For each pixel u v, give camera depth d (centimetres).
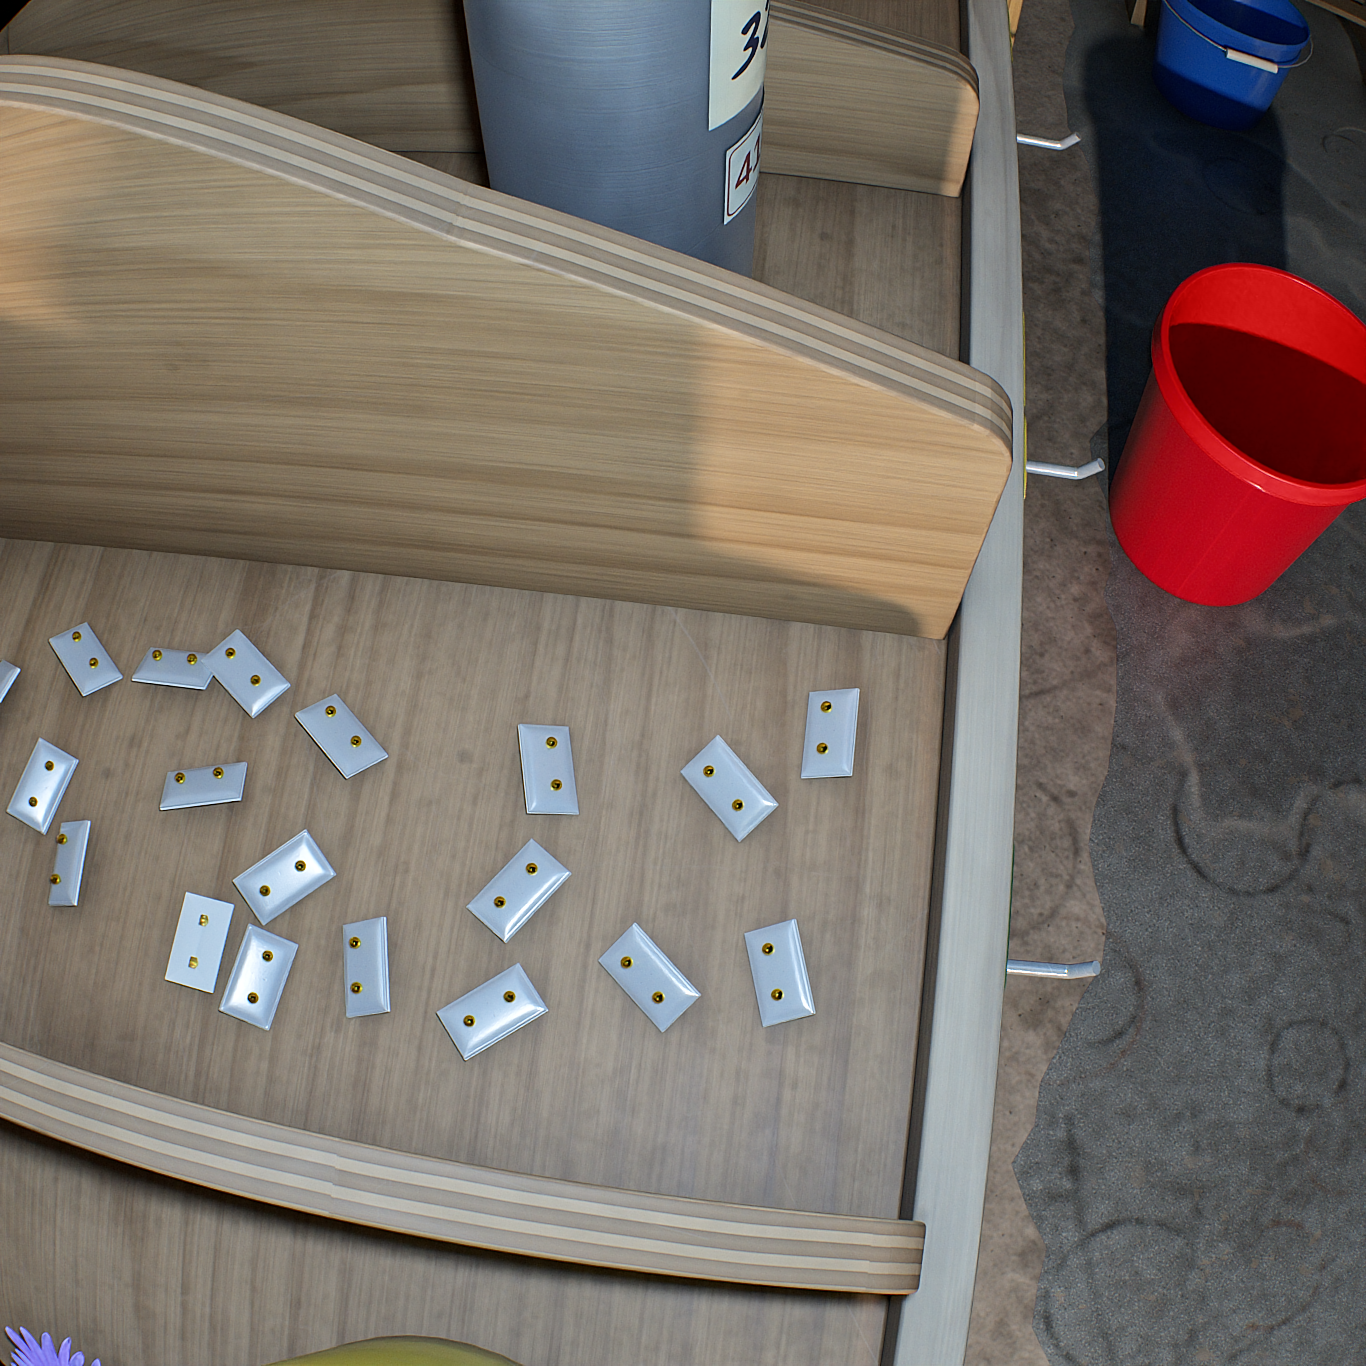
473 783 37.9
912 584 37.0
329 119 46.3
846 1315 32.2
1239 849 140.0
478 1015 34.5
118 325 28.9
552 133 30.8
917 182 47.1
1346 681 148.7
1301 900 137.7
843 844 37.5
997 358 41.8
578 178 32.2
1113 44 196.0
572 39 27.6
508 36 28.1
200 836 37.0
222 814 37.3
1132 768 143.6
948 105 43.1
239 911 36.1
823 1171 33.8
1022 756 144.2
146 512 38.1
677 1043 35.1
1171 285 172.6
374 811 37.5
